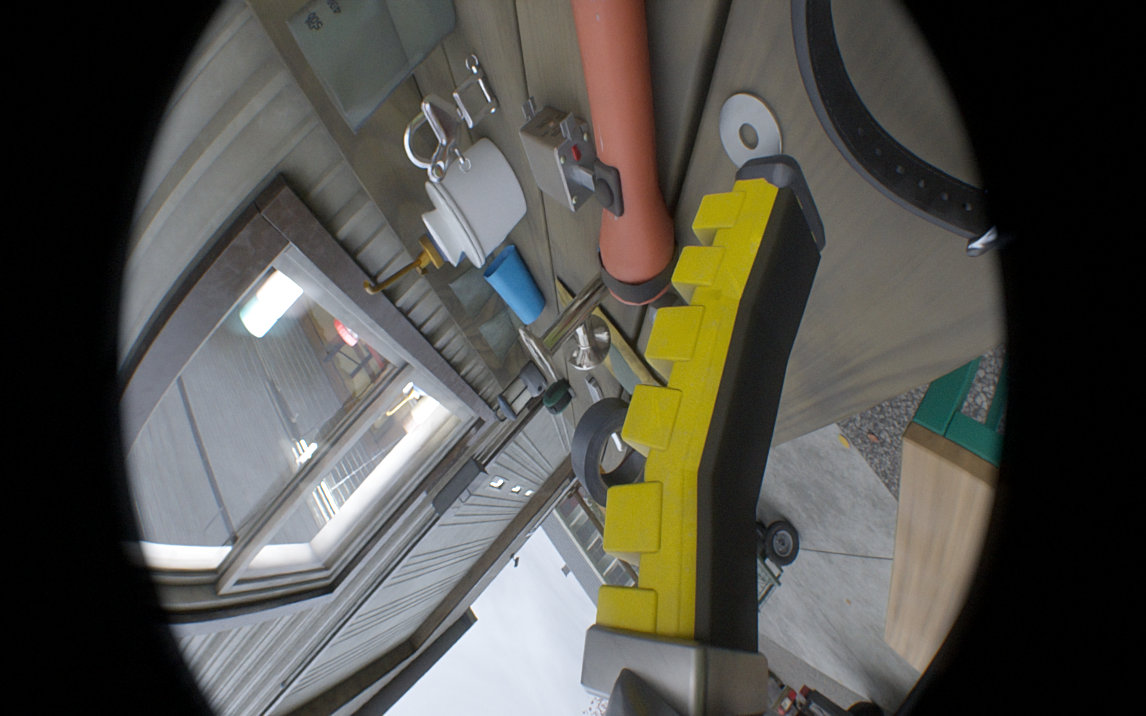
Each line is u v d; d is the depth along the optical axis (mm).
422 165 347
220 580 1025
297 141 502
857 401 201
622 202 214
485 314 1115
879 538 1763
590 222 353
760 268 68
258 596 1190
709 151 191
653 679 52
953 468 226
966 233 93
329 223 624
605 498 567
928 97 97
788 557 2525
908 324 149
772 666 6790
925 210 101
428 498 1861
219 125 405
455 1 309
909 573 331
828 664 3691
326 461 1093
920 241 126
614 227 228
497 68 324
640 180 205
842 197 145
